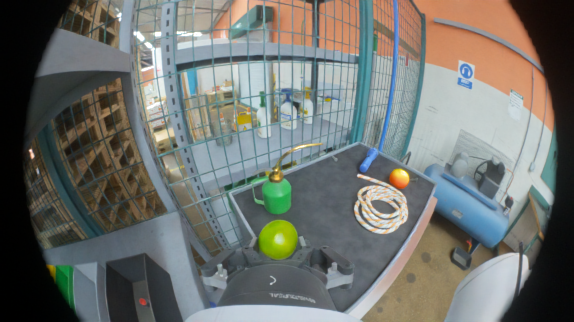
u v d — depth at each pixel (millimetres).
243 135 884
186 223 416
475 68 715
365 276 268
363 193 504
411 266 956
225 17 5677
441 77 1114
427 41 1066
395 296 765
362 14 525
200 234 1321
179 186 1905
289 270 83
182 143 429
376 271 273
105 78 166
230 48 358
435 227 1243
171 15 246
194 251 1150
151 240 297
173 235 329
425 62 1205
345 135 894
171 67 322
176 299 188
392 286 850
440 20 783
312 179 575
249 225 402
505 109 522
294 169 618
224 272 118
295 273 81
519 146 408
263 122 804
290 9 2535
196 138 3243
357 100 747
